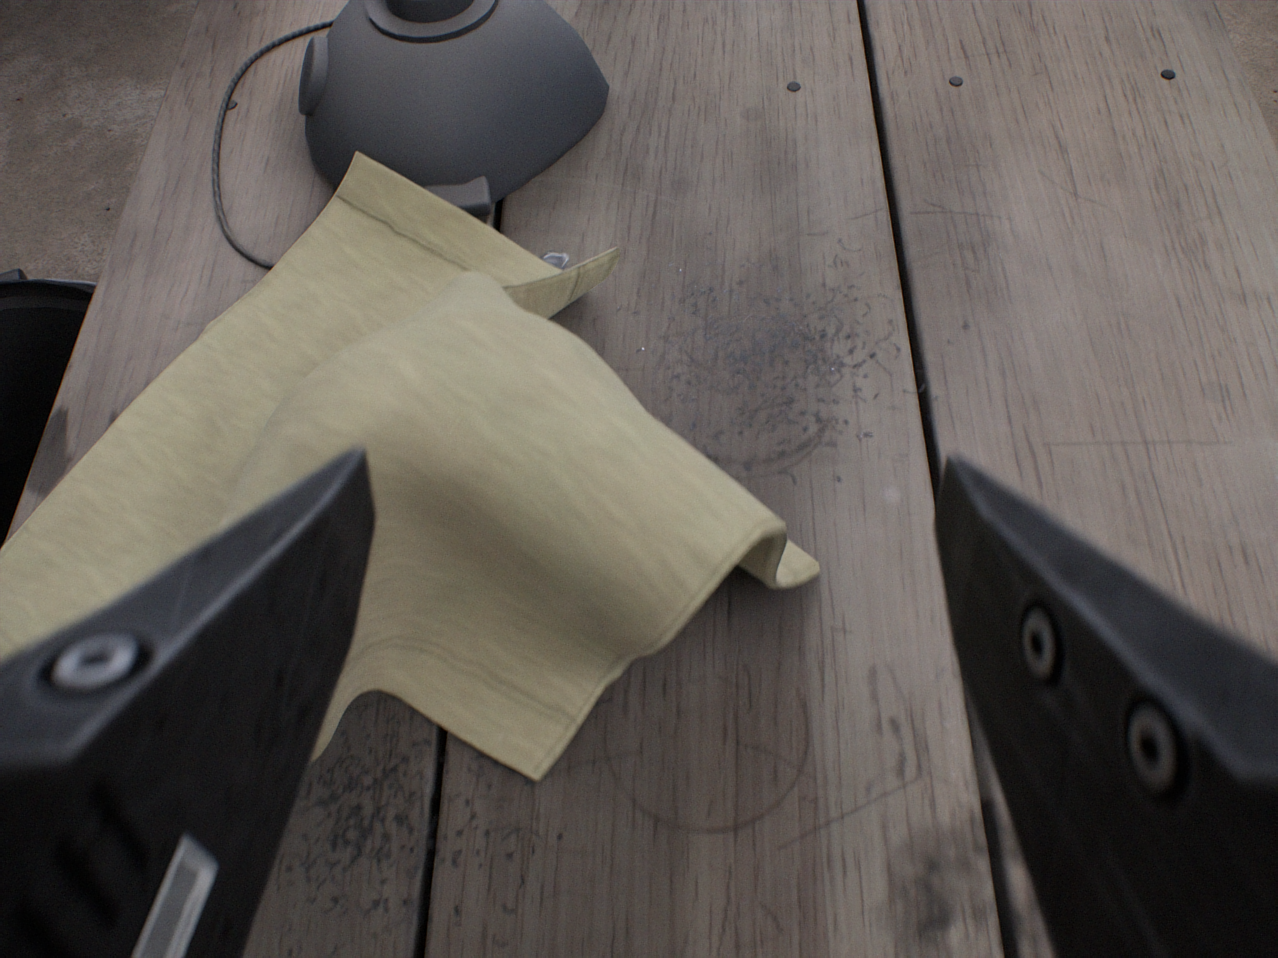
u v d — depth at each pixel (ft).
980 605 0.368
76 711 0.256
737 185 1.465
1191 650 0.284
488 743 1.060
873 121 1.521
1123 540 1.161
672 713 1.083
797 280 1.372
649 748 1.066
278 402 1.274
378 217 1.402
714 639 1.123
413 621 1.059
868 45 1.633
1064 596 0.310
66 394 1.330
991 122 1.507
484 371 0.890
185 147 1.555
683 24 1.649
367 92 1.375
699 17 1.657
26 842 0.230
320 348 1.330
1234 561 1.142
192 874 0.298
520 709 1.069
